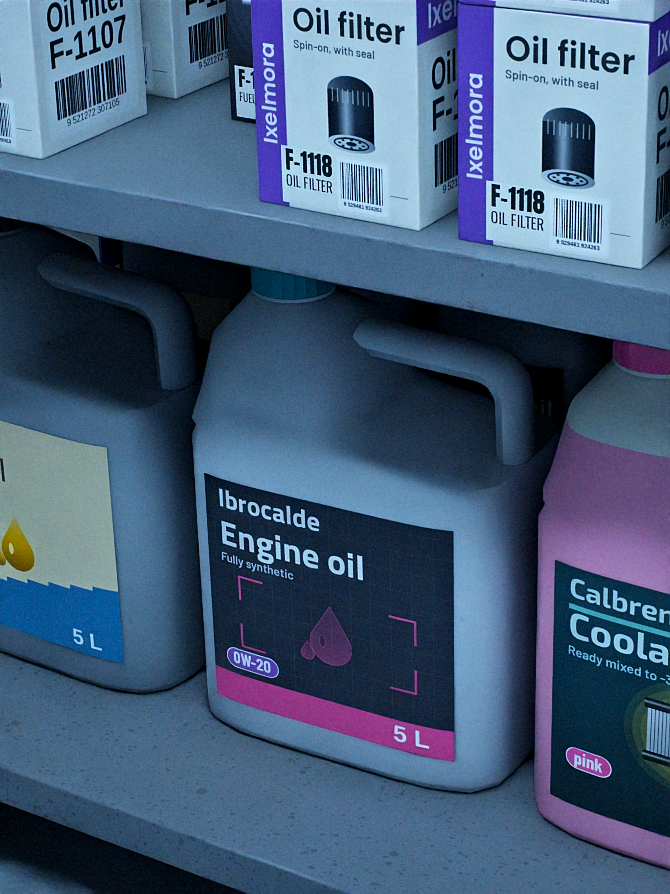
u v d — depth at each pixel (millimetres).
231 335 1224
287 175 1030
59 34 1104
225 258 1050
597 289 945
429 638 1208
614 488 1109
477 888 1173
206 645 1307
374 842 1213
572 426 1125
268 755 1295
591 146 938
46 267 1322
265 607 1259
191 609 1353
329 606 1234
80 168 1101
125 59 1155
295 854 1205
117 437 1278
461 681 1216
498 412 1185
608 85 923
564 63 929
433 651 1210
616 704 1151
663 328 935
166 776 1278
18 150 1120
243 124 1160
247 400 1216
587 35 918
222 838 1221
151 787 1268
